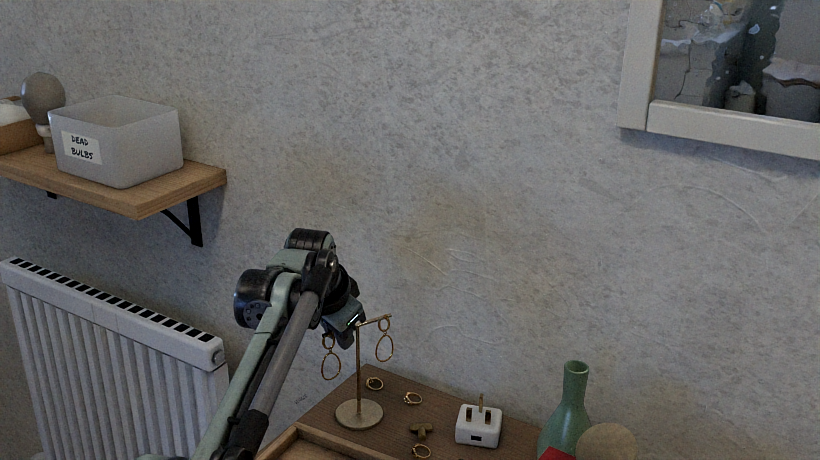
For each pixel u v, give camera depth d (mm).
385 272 1029
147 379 1297
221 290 1223
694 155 763
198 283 1248
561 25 789
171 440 1328
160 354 1258
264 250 1139
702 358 833
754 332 793
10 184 1443
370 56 924
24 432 1776
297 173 1051
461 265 959
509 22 817
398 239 998
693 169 769
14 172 1122
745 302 787
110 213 1308
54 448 1563
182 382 1241
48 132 1154
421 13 868
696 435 869
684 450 884
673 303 829
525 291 923
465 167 907
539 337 935
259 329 631
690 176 773
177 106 1131
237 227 1153
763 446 831
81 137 1043
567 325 908
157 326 1231
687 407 863
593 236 851
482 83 858
